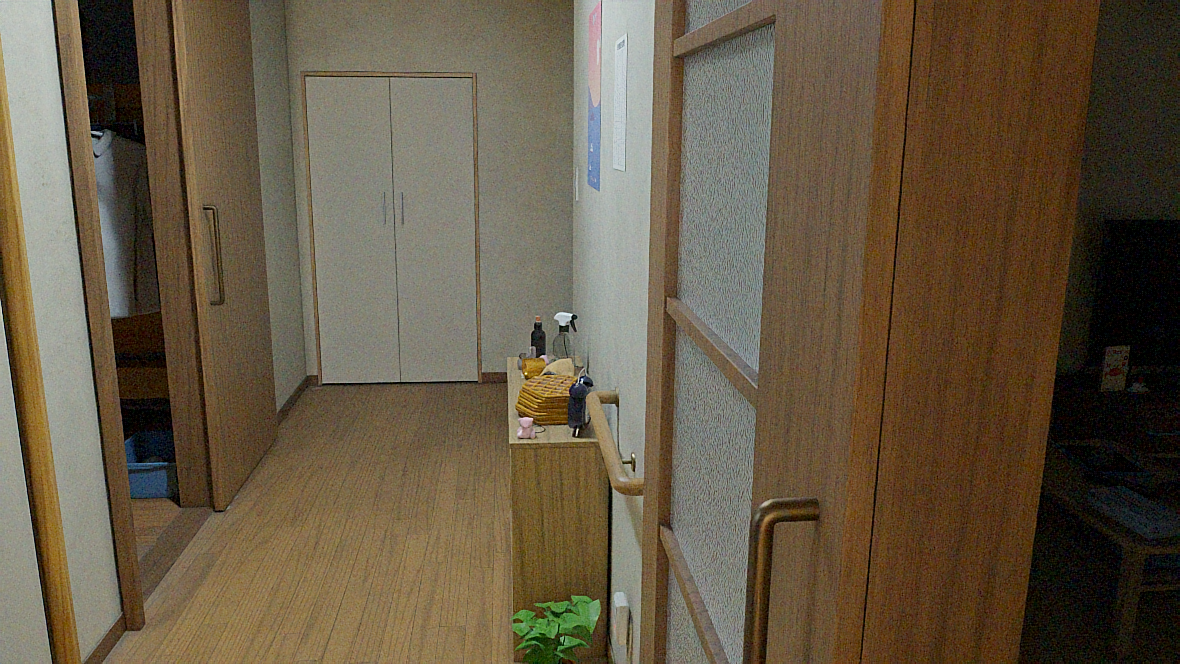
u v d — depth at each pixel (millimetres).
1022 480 669
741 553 947
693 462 1184
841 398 609
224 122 3366
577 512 2321
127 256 3413
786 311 726
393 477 3663
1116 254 3370
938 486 663
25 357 2043
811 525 672
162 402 4437
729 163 977
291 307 4604
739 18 871
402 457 3887
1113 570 2453
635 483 1618
